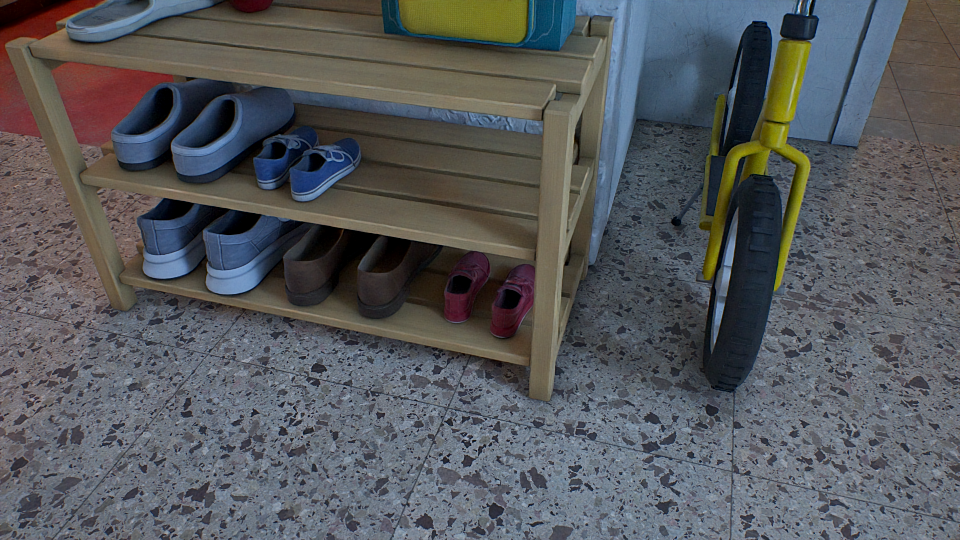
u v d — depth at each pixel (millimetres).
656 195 1525
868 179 1574
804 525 909
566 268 1205
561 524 912
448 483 960
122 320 1219
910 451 999
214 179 1058
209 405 1069
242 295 1153
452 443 1013
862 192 1532
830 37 1577
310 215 995
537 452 1000
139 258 1231
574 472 973
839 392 1085
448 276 1108
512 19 896
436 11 914
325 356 1149
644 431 1028
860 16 1536
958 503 934
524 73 879
